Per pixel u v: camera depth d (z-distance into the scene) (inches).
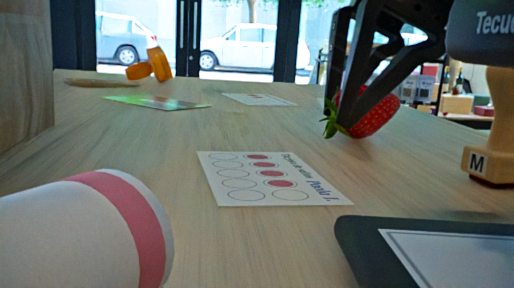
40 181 8.22
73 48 206.67
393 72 11.76
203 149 11.16
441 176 10.13
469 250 5.29
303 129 14.44
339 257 6.03
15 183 8.05
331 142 12.83
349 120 12.51
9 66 9.20
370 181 9.43
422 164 11.05
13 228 3.26
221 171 9.37
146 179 8.66
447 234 5.69
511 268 4.94
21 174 8.54
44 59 11.36
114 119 14.08
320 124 15.48
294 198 8.05
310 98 22.18
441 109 213.18
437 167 10.86
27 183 8.09
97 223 3.69
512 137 9.45
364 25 11.24
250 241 6.32
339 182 9.22
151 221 4.08
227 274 5.42
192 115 15.64
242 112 16.92
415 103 173.16
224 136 12.74
